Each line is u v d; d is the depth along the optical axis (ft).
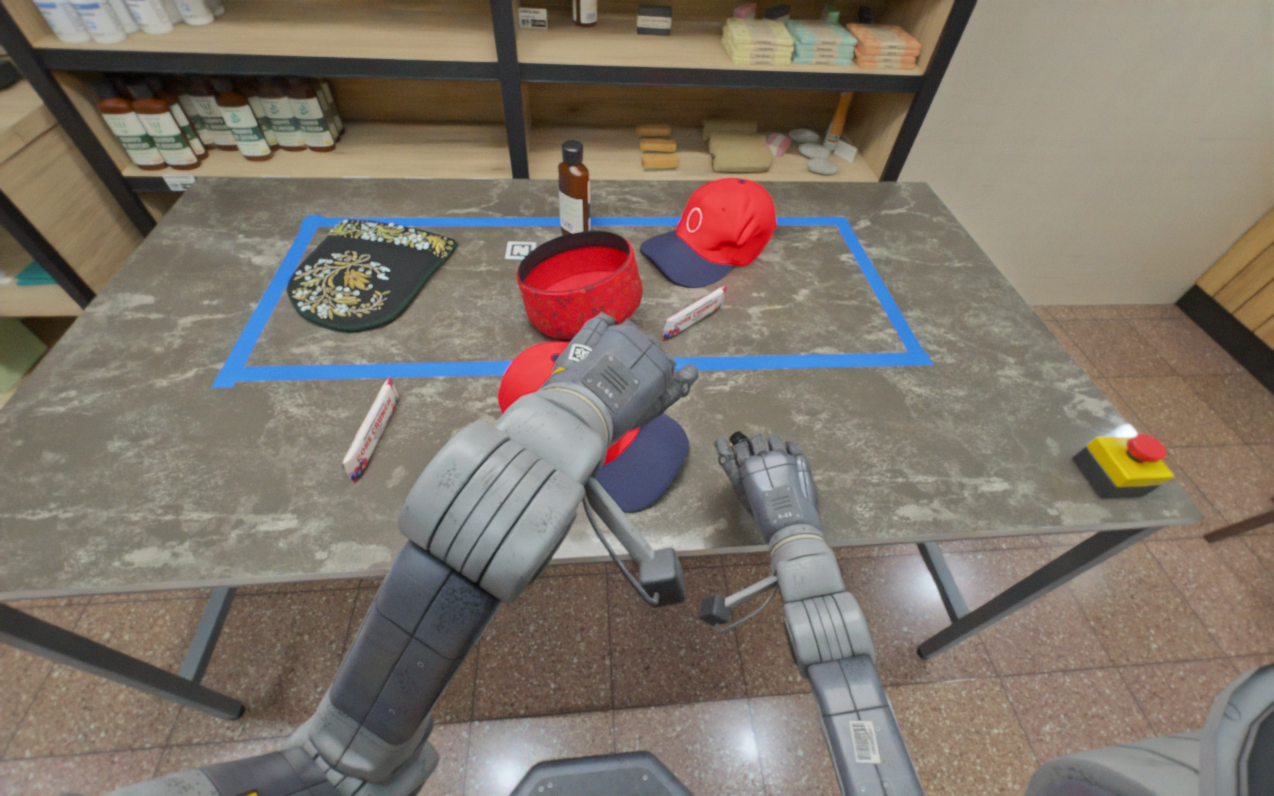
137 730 3.777
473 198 3.786
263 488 2.265
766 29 3.940
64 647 2.569
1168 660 4.482
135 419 2.449
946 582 4.074
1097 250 6.806
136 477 2.265
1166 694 4.311
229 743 3.759
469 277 3.229
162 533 2.117
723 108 5.029
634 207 3.829
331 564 2.076
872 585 4.753
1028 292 7.267
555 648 4.274
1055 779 0.637
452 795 3.644
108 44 3.483
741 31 3.883
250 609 4.333
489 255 3.377
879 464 2.522
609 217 3.729
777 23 4.052
